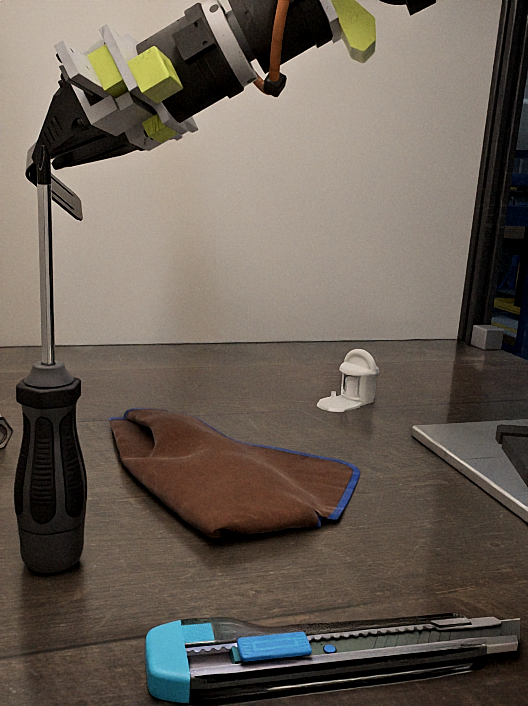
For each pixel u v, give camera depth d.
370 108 0.810
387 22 0.790
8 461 0.472
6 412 0.563
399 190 0.848
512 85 0.831
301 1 0.432
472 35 0.825
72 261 0.755
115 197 0.752
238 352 0.793
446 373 0.757
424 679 0.289
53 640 0.299
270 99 0.774
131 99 0.433
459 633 0.306
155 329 0.802
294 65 0.772
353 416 0.602
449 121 0.844
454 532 0.412
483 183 0.867
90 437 0.522
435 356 0.829
